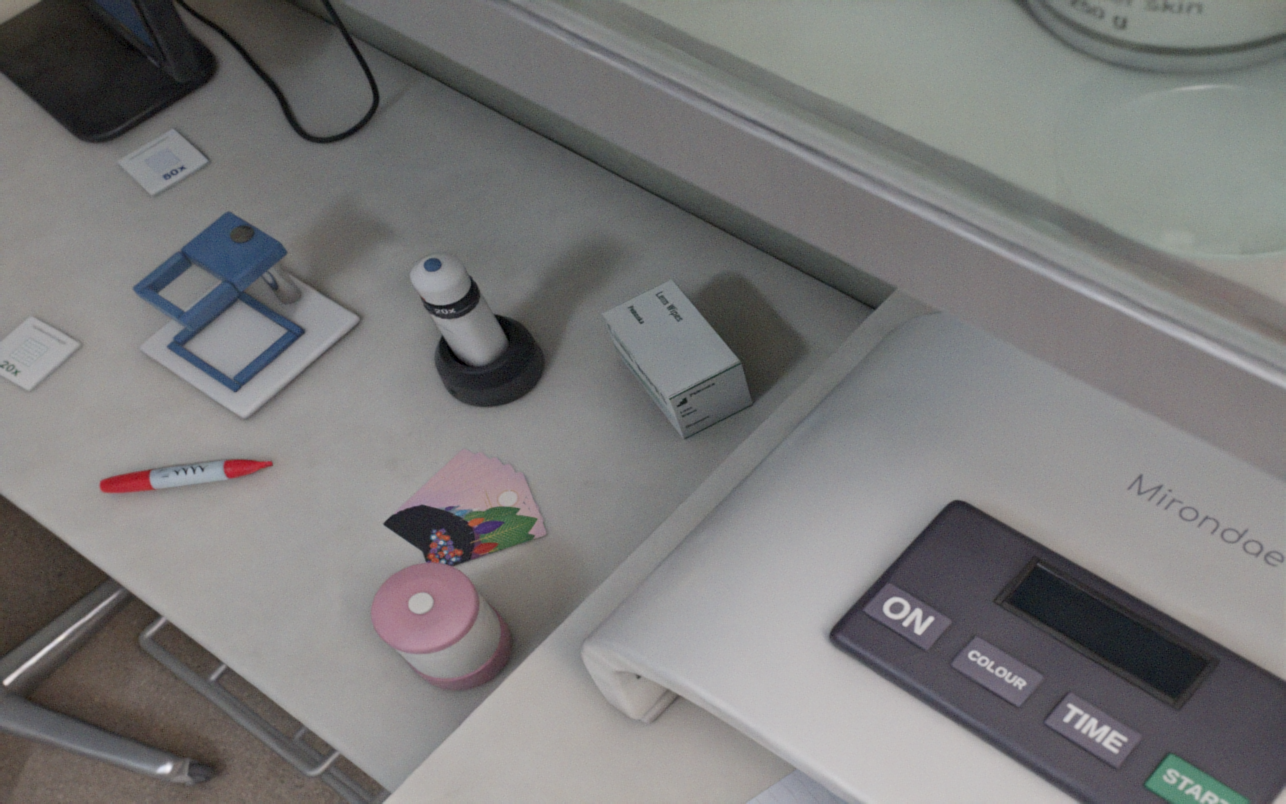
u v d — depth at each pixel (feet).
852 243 1.386
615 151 4.385
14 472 4.265
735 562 2.436
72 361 4.429
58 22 5.071
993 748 2.141
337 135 4.701
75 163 4.809
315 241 4.531
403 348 4.297
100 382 4.379
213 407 4.284
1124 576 2.239
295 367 4.268
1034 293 1.256
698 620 2.375
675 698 3.135
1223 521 2.260
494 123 4.665
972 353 2.532
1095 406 2.389
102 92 4.891
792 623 2.299
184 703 6.473
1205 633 2.183
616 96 1.444
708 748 3.074
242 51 4.931
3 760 6.462
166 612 3.988
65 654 6.376
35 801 6.353
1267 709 2.087
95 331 4.473
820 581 2.331
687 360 3.861
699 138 1.406
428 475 4.080
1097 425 2.370
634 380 4.139
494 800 3.083
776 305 4.197
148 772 6.033
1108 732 2.091
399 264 4.446
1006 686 2.140
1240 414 1.214
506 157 4.592
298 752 4.551
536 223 4.453
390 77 4.816
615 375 4.156
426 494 4.048
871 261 1.391
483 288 4.363
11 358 4.446
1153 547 2.255
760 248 4.304
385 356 4.291
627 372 4.155
